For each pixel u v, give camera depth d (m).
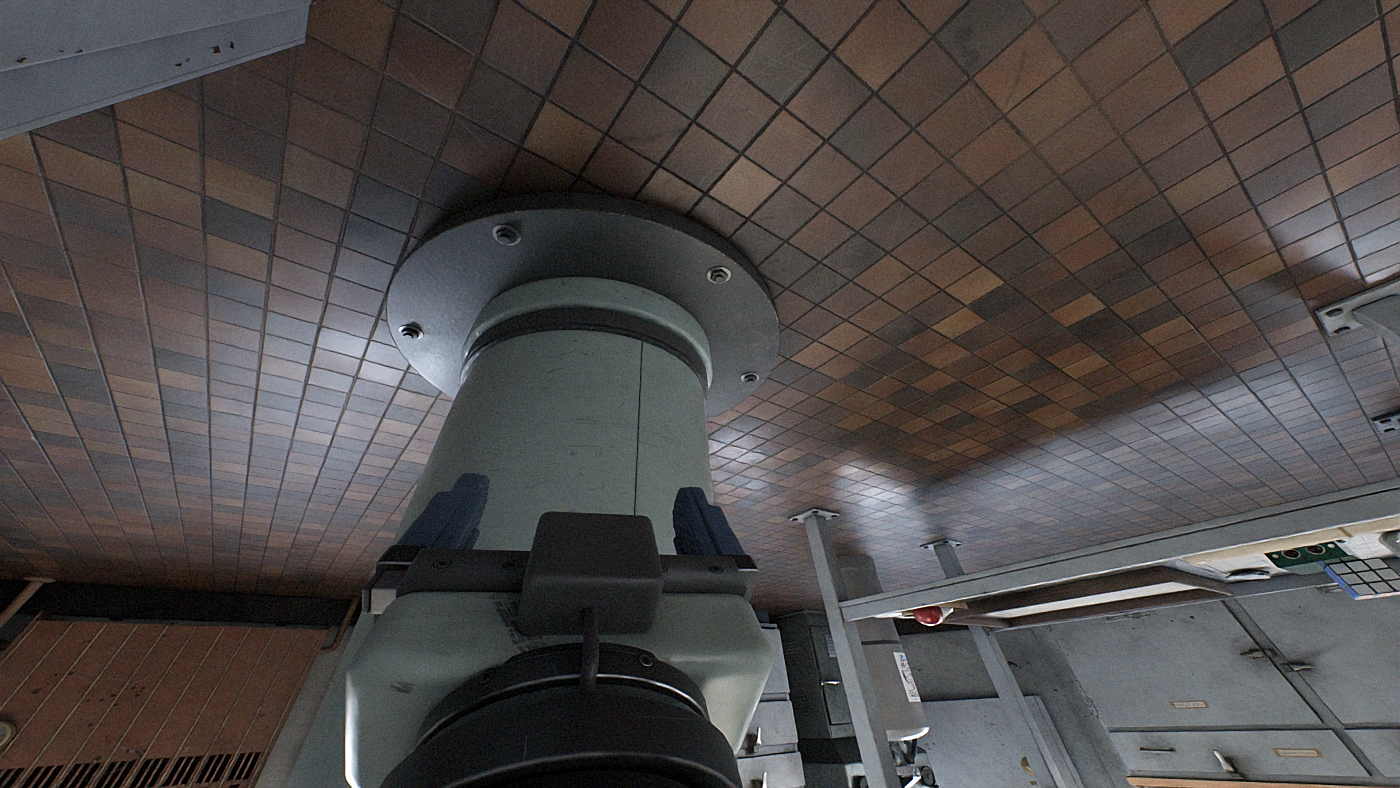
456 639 0.108
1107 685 2.156
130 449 0.859
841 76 0.406
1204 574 0.990
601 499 0.345
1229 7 0.377
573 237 0.480
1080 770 2.358
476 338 0.530
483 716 0.091
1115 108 0.439
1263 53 0.406
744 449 0.973
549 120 0.424
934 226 0.538
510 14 0.359
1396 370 0.839
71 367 0.668
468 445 0.384
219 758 1.480
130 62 0.208
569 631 0.114
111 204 0.470
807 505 1.259
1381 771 1.570
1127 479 1.213
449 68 0.387
